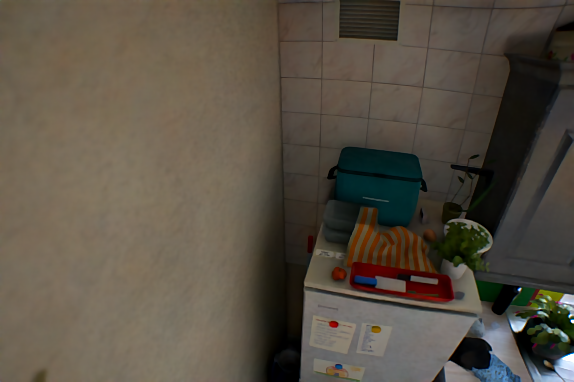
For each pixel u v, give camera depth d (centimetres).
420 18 93.2
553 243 88.0
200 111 67.5
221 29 69.5
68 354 37.8
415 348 91.0
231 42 75.9
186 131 63.3
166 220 60.7
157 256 58.9
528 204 84.4
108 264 45.5
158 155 55.4
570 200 79.2
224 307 96.5
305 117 128.1
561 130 70.6
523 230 89.8
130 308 51.6
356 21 100.1
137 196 51.1
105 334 45.3
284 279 183.3
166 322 63.9
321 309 93.6
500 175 91.8
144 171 52.1
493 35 87.8
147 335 57.1
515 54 84.5
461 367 113.6
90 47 35.8
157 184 56.3
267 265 141.1
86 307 41.1
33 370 32.8
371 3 95.3
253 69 93.2
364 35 103.1
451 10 88.4
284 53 115.9
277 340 190.4
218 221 84.8
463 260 80.6
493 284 136.7
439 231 105.4
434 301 79.1
